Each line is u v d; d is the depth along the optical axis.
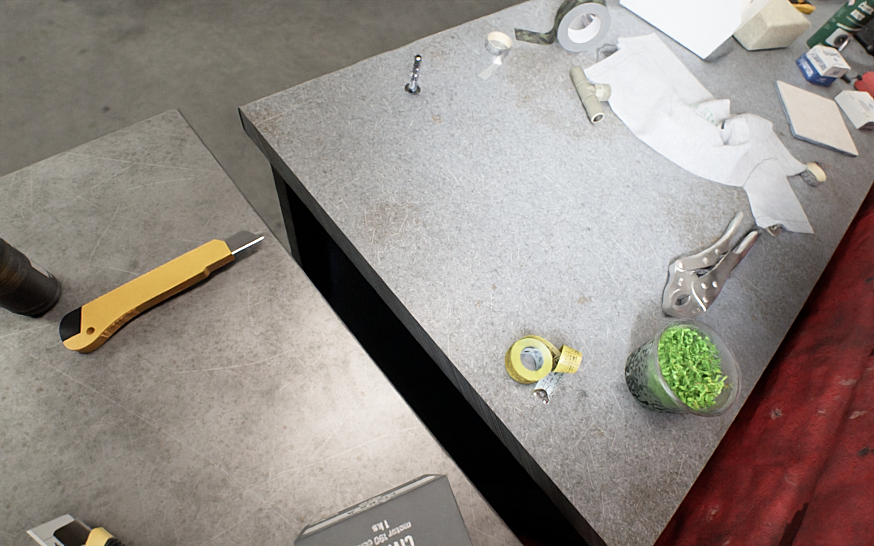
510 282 0.470
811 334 0.525
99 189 0.413
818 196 0.666
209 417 0.350
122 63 1.577
